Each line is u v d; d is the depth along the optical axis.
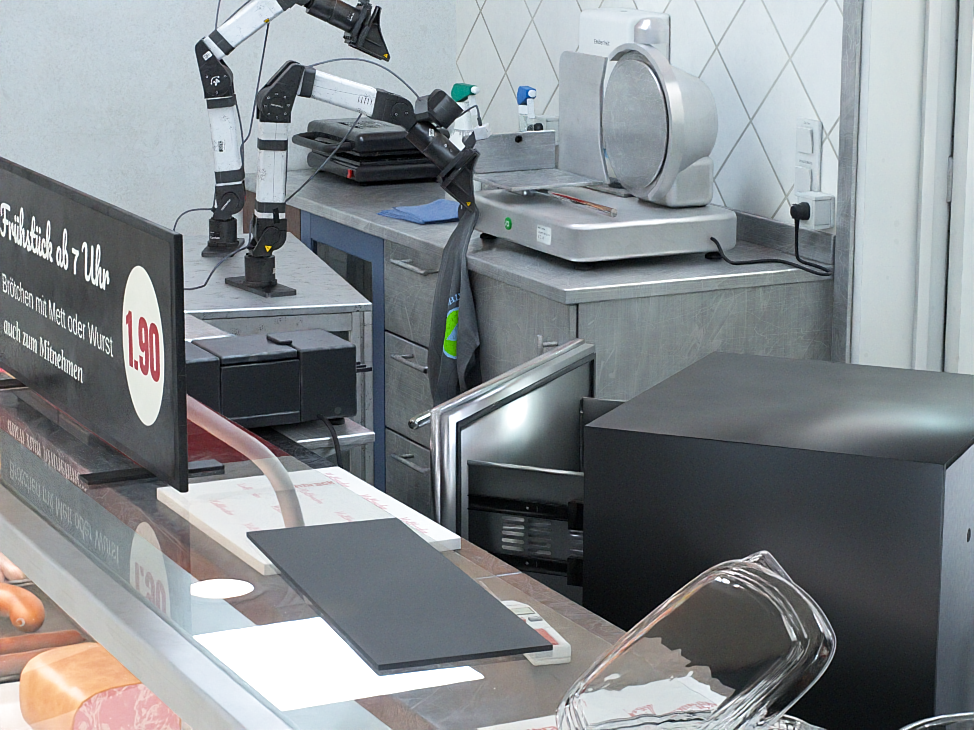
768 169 5.206
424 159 6.107
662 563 3.748
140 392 2.098
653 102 5.017
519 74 6.172
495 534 3.922
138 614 1.728
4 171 2.409
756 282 4.931
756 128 5.233
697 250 5.023
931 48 4.895
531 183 5.184
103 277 2.160
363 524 1.942
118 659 1.723
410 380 5.455
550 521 3.878
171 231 2.001
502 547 4.073
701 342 4.912
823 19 4.976
